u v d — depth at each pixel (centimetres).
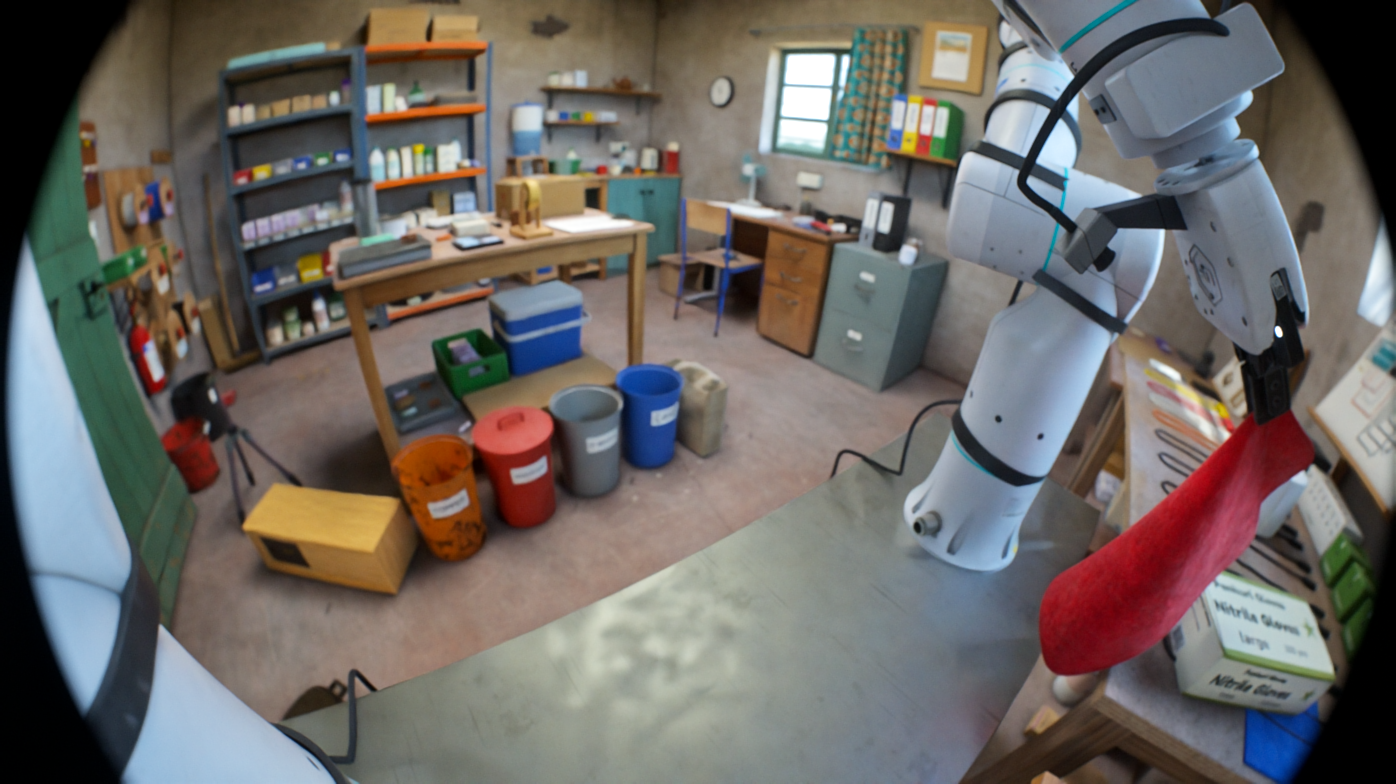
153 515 81.4
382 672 92.7
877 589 43.6
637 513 159.0
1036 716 74.1
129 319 98.9
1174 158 14.3
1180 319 156.7
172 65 109.6
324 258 242.0
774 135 322.7
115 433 69.3
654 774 27.1
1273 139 81.0
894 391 253.4
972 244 36.6
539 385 181.6
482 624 113.0
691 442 190.9
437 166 259.8
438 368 185.0
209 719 6.0
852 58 238.3
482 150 305.9
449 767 24.5
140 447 83.0
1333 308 45.0
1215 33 7.7
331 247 133.7
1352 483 29.6
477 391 173.6
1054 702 78.7
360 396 202.5
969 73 195.1
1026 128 33.7
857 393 247.3
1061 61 35.1
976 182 33.5
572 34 302.7
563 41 301.4
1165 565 21.8
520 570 131.7
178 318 134.6
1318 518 32.6
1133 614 23.7
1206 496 19.5
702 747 29.3
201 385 152.5
